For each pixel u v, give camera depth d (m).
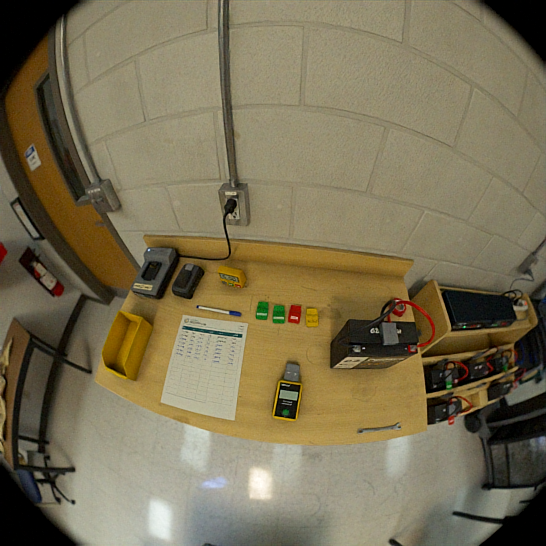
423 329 0.617
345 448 0.954
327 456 0.927
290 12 0.152
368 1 0.098
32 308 0.791
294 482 0.813
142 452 0.811
